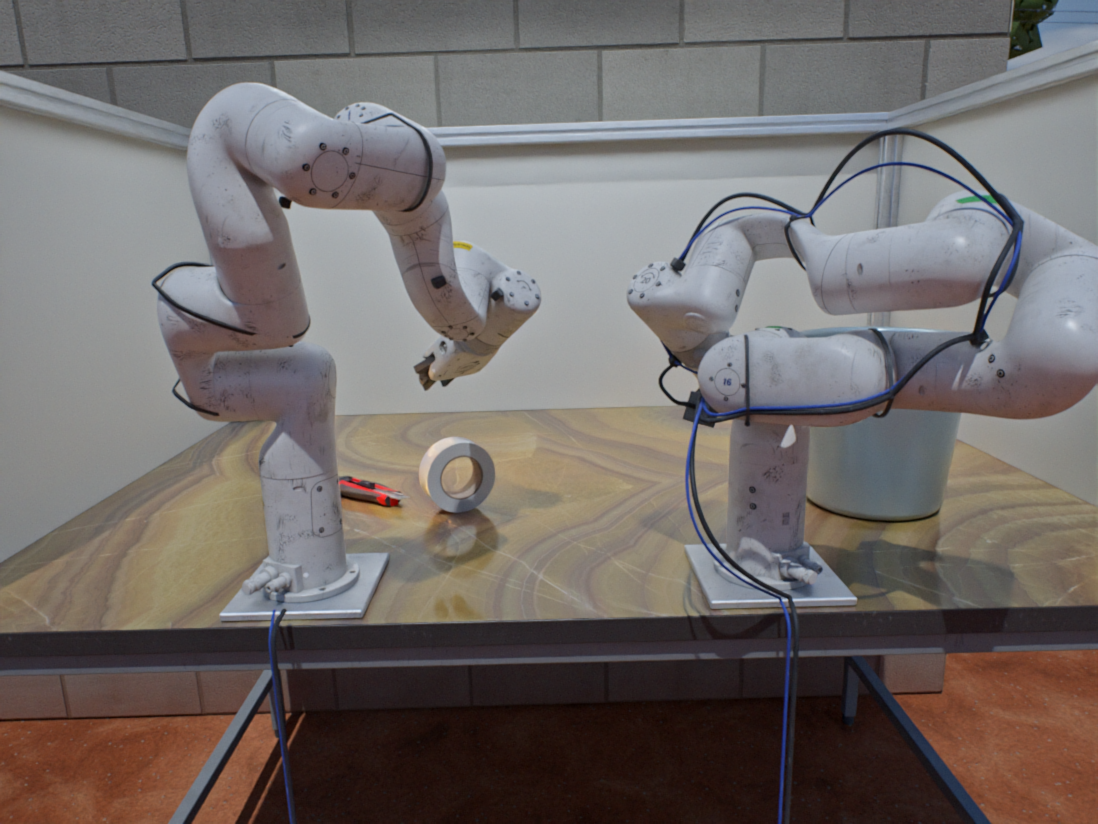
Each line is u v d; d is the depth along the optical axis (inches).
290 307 32.91
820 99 74.52
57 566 43.34
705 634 35.77
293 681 88.88
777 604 35.91
